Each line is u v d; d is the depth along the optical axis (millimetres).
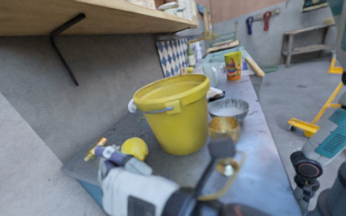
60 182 368
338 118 371
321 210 292
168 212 130
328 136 384
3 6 190
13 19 230
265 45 3262
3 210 277
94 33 459
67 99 391
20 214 298
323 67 2497
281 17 2920
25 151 309
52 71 361
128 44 632
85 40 445
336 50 221
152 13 450
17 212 294
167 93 365
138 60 695
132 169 173
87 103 444
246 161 238
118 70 570
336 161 967
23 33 298
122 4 326
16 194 294
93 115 461
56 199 358
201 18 2236
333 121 383
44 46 347
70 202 388
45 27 299
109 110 521
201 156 274
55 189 357
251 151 254
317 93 1792
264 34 3168
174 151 285
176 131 249
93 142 446
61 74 379
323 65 2580
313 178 421
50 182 348
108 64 525
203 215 117
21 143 304
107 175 172
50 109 354
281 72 2812
